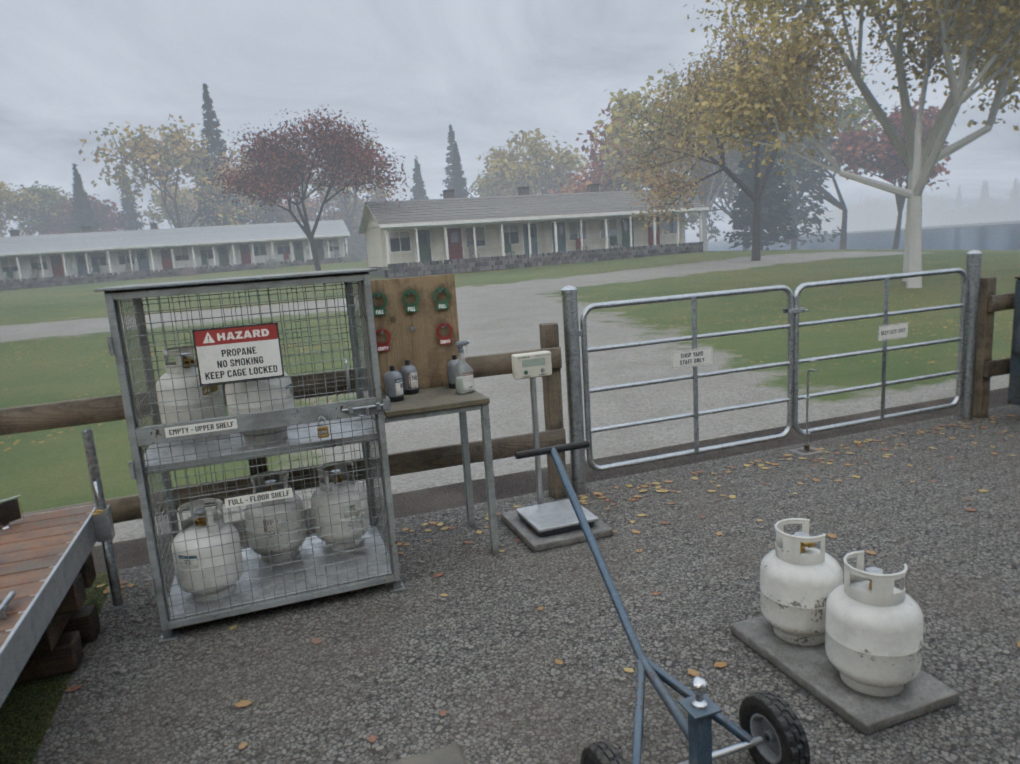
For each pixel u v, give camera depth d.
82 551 3.228
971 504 4.205
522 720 2.553
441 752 0.683
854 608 2.455
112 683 2.966
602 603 3.346
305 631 3.278
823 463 5.126
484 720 2.568
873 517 4.118
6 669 2.245
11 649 2.304
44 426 3.676
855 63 19.865
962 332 5.830
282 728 2.600
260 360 3.199
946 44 15.768
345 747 2.475
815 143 18.789
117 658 3.157
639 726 2.163
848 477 4.805
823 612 2.734
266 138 41.007
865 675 2.437
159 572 3.205
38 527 3.334
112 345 2.989
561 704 2.629
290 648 3.141
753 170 48.227
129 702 2.823
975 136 19.813
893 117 48.885
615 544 3.992
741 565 3.634
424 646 3.083
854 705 2.446
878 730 2.373
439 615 3.339
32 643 2.489
